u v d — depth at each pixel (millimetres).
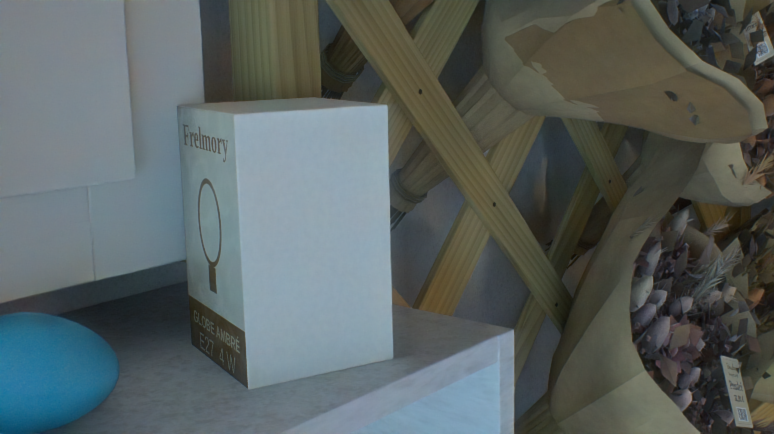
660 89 642
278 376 535
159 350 599
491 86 801
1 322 460
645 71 634
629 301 771
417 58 748
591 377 839
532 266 913
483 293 1108
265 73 623
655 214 781
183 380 545
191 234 582
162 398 519
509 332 622
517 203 1145
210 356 577
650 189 828
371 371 553
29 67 502
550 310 948
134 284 735
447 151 790
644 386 772
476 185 827
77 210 555
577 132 953
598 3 632
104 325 654
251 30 625
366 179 544
